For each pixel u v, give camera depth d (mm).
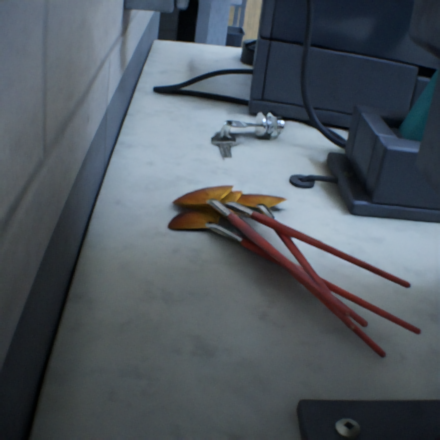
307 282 305
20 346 226
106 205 414
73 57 284
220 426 252
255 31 4842
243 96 680
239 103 651
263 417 260
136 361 282
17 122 196
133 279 342
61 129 278
